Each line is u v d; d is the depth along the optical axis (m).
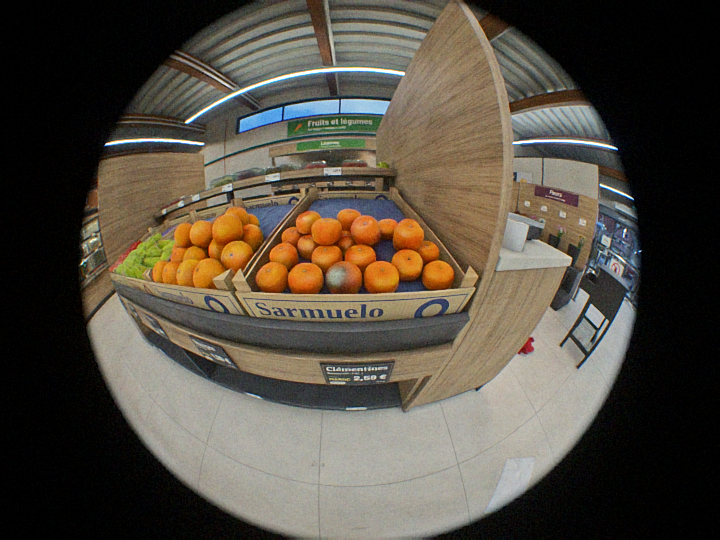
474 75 0.114
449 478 0.196
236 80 1.263
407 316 0.260
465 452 0.296
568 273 0.905
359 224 0.303
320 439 0.441
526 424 0.258
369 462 0.345
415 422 0.512
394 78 2.162
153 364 0.385
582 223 0.700
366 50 1.268
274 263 0.258
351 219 0.346
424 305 0.244
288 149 2.827
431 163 0.385
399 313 0.252
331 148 2.906
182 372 0.499
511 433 0.267
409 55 1.283
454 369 0.381
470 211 0.259
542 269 0.244
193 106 1.226
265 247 0.319
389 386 0.619
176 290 0.211
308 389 0.592
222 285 0.208
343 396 0.575
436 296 0.232
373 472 0.298
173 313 0.240
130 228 0.368
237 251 0.268
